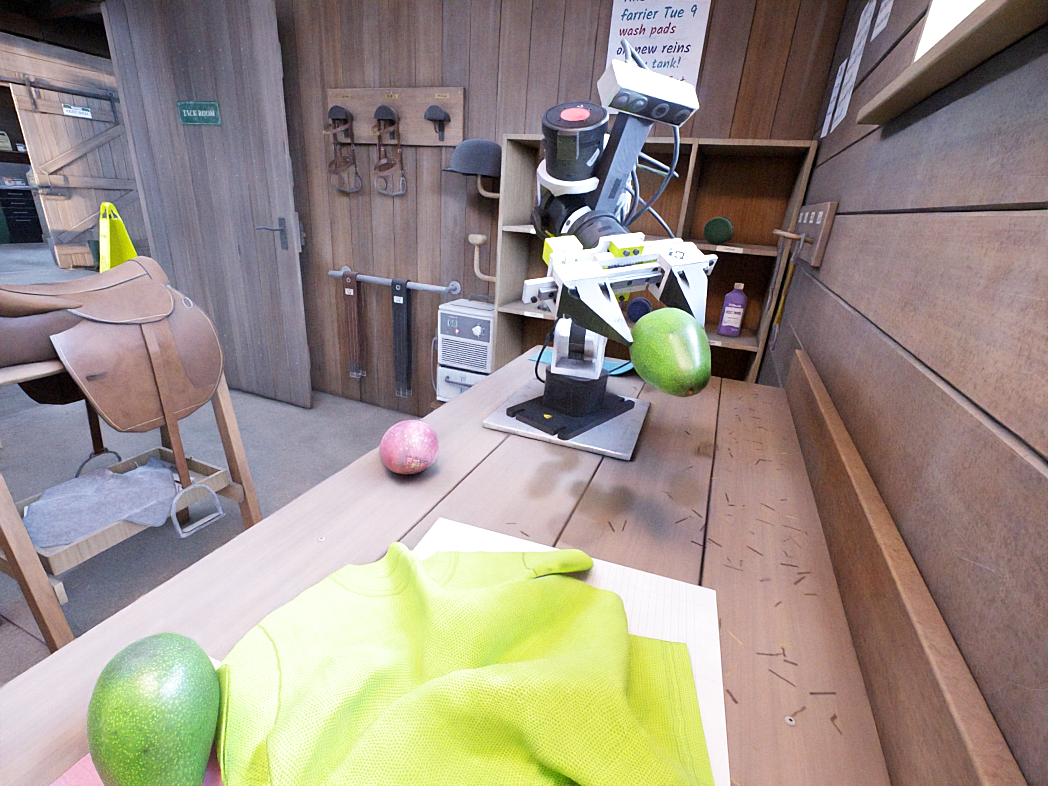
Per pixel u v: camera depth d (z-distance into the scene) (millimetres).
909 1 817
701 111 1886
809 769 327
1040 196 340
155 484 1462
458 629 364
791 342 1261
